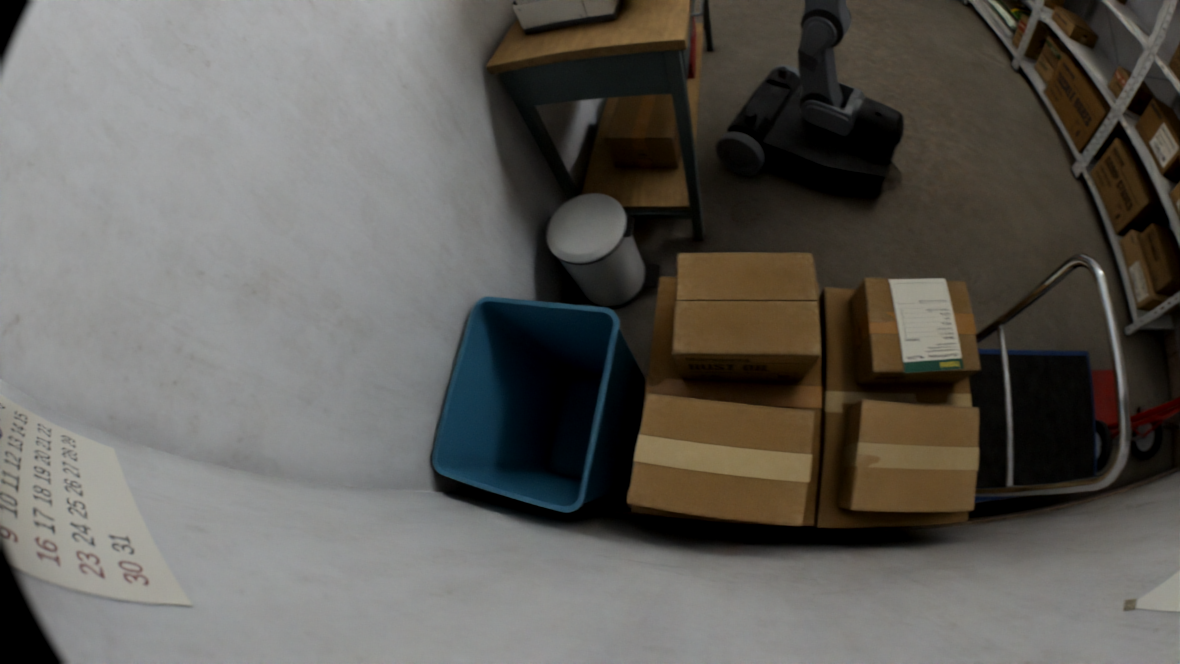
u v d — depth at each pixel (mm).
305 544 263
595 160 1561
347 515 409
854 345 861
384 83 600
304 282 502
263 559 192
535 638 239
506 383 1058
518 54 858
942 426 664
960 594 308
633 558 572
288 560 215
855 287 1337
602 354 1136
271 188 424
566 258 1187
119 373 204
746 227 1521
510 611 282
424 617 223
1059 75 1191
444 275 849
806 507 732
